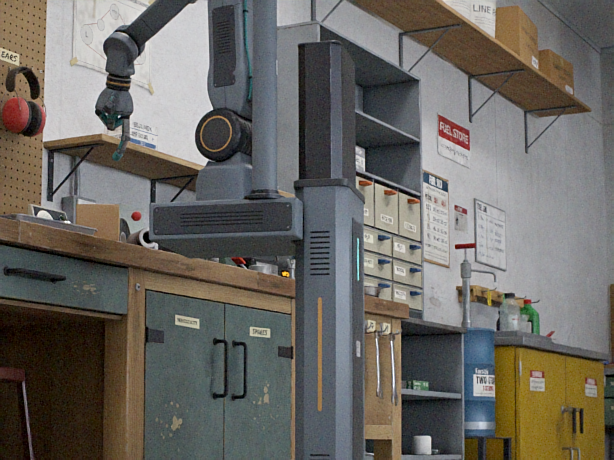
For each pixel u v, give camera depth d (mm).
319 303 2900
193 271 3513
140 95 4497
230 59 3093
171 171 4390
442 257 6553
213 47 3121
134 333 3325
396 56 6249
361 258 3058
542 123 7986
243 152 3081
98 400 3421
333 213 2913
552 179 8084
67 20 4183
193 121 4761
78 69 4219
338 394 2874
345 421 2877
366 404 4383
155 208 2942
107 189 4318
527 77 7001
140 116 4491
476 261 6925
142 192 4479
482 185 7084
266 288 3823
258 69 2922
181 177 4461
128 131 3309
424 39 6377
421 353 5639
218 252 3115
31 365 3542
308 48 2981
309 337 2899
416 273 5618
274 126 2913
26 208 3892
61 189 4120
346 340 2896
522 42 6761
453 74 6831
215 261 3689
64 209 4101
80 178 4202
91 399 3433
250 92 3082
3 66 3835
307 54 2980
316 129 2957
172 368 3455
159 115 4585
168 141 4623
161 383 3411
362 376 3038
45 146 4042
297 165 4979
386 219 5407
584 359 6788
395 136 5631
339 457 2862
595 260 8756
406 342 5678
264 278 3817
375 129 5510
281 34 5066
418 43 6476
